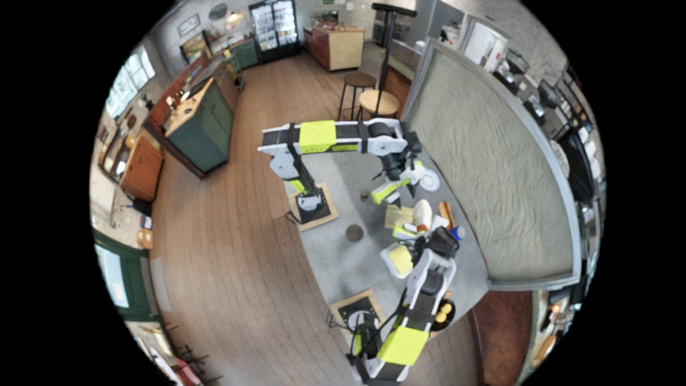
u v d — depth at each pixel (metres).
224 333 0.890
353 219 0.745
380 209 0.767
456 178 0.757
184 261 1.154
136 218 0.931
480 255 0.666
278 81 2.488
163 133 0.780
